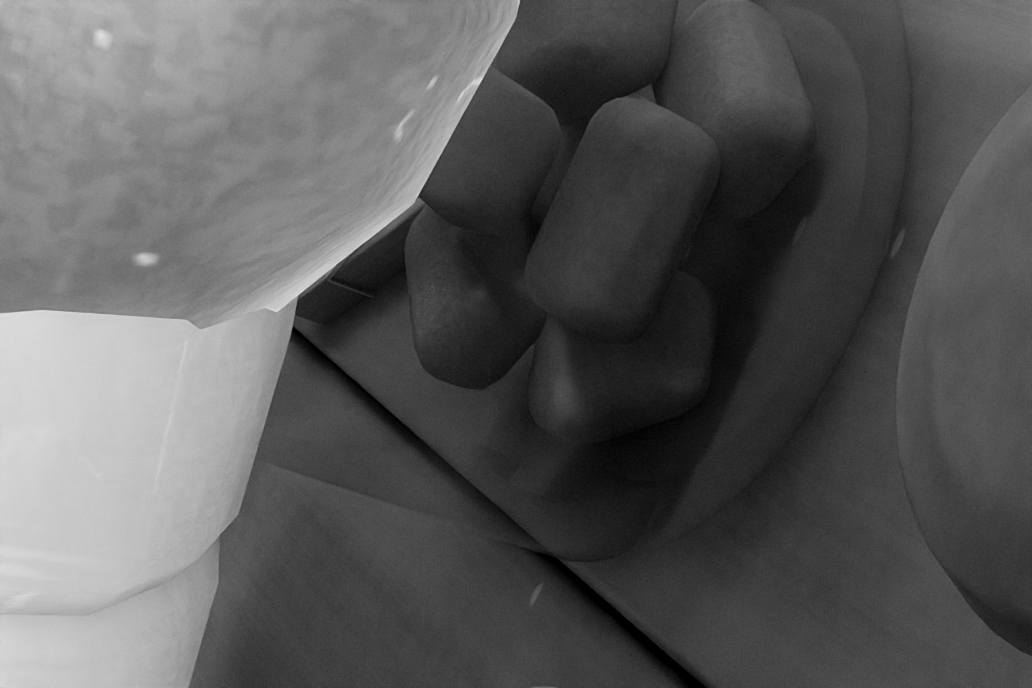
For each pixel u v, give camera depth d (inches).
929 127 12.87
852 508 12.38
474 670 15.27
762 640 12.69
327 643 17.26
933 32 13.12
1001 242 8.05
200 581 2.06
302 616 17.78
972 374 7.96
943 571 11.57
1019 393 7.72
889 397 12.41
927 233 12.58
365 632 16.79
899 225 12.83
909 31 13.33
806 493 12.78
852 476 12.47
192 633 2.05
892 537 12.01
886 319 12.66
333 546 17.70
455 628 15.67
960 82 12.75
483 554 15.66
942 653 11.38
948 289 8.23
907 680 11.54
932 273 8.42
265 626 18.30
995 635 11.09
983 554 7.76
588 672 14.08
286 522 18.59
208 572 2.08
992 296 8.00
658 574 13.77
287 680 17.65
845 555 12.30
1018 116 8.32
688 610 13.39
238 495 2.04
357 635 16.88
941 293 8.26
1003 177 8.16
